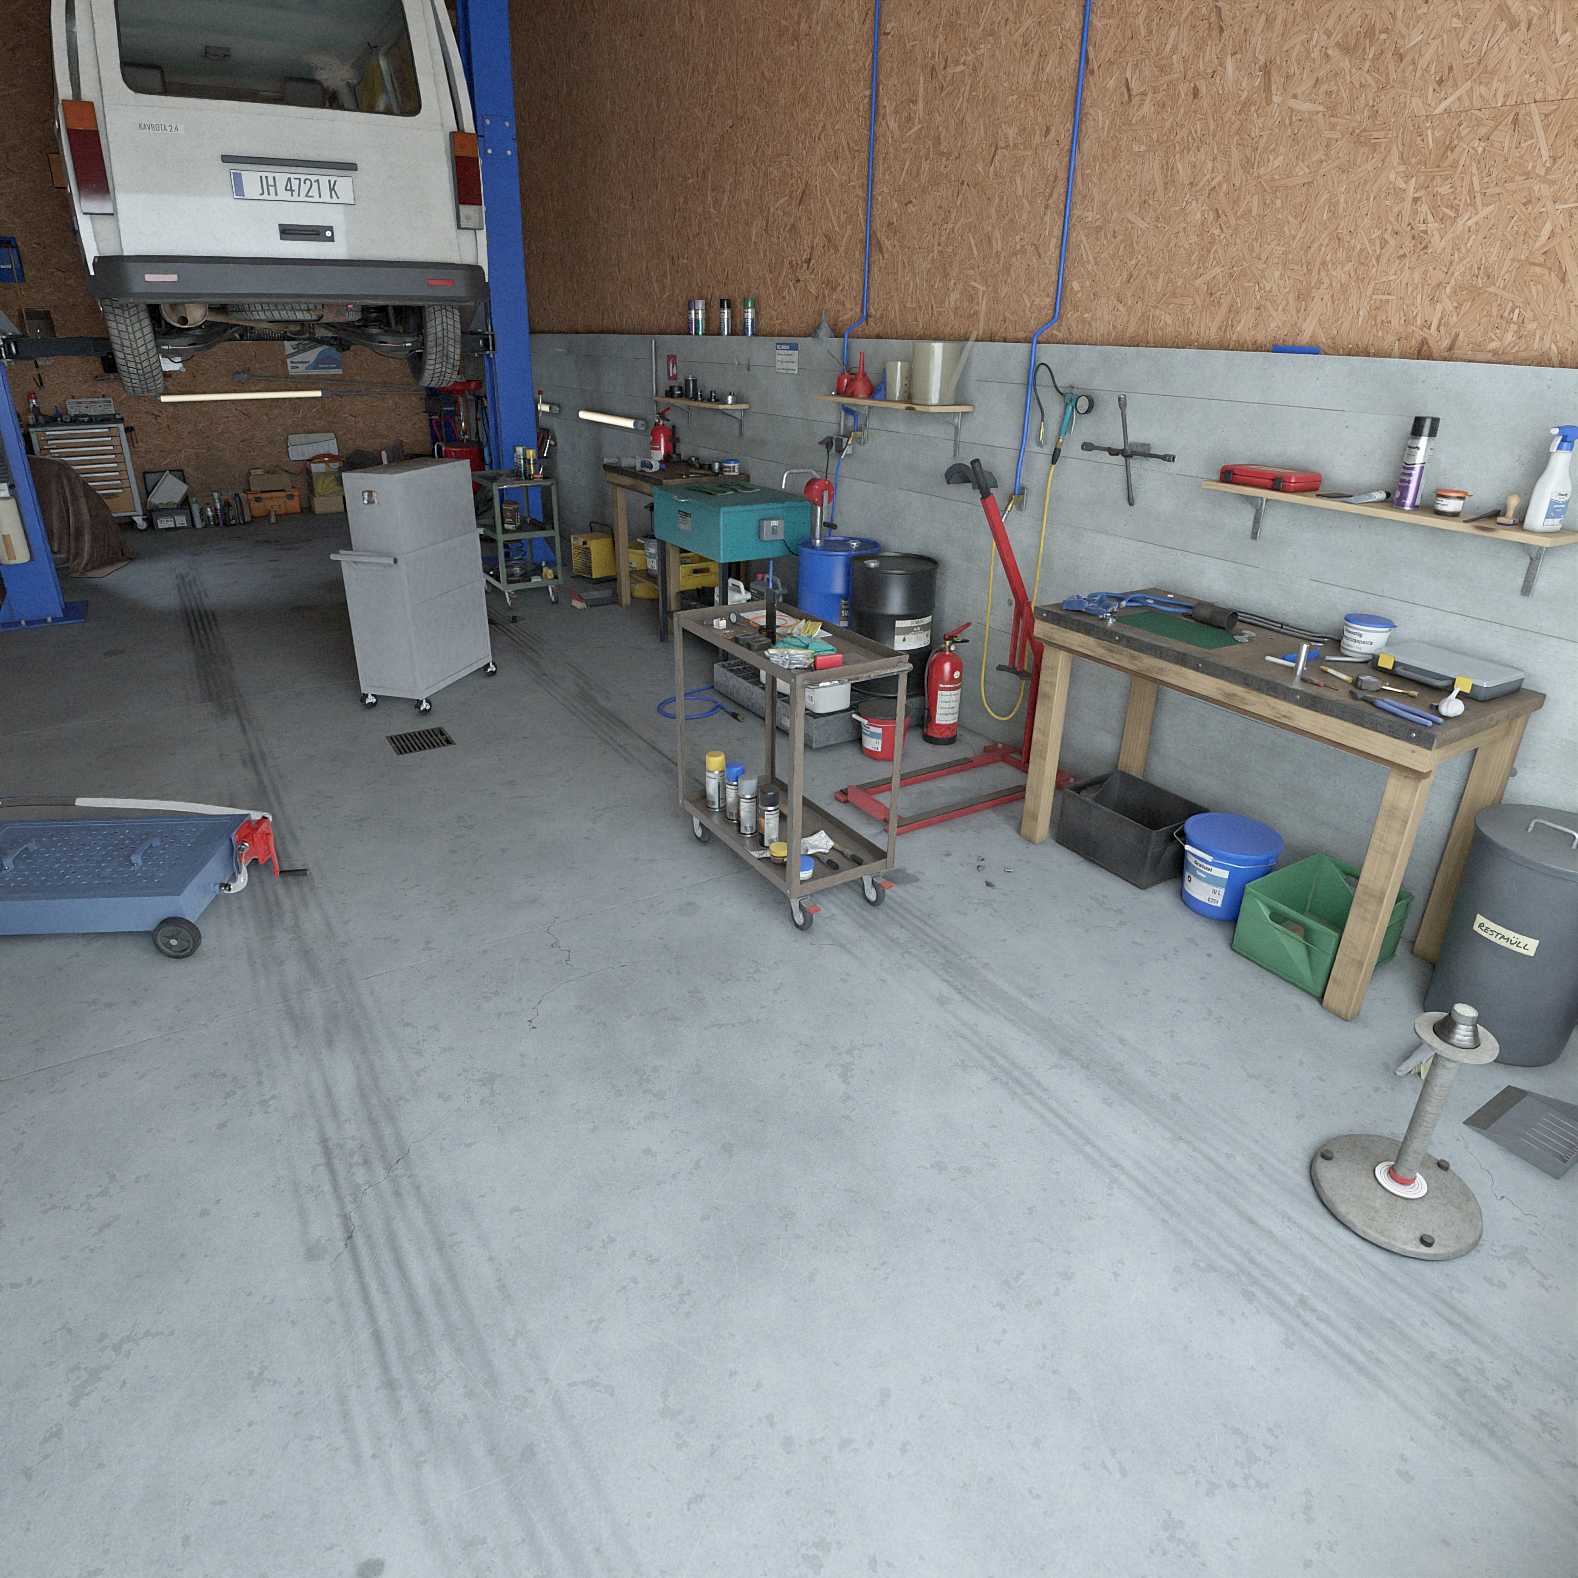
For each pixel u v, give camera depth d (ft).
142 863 9.543
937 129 13.328
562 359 25.625
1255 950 9.333
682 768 11.219
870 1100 7.618
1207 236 10.376
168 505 28.762
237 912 9.849
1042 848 11.456
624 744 14.094
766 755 11.799
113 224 13.522
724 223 18.347
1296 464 9.771
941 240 13.720
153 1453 4.992
